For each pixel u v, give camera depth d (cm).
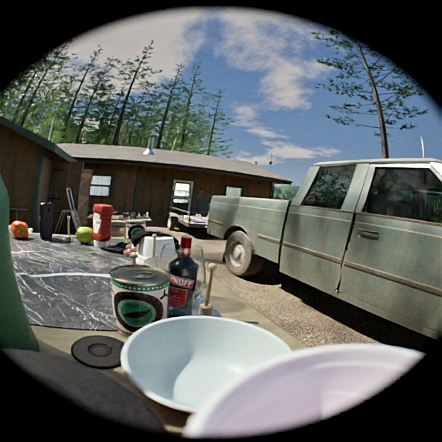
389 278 123.6
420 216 233.7
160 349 20.2
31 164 315.1
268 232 263.3
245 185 1075.7
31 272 39.5
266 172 1127.7
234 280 311.5
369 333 156.4
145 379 14.7
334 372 6.6
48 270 43.1
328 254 181.4
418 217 236.1
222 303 41.0
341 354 6.7
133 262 34.9
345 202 173.6
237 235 330.2
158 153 1041.7
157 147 2234.3
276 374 6.2
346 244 165.4
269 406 6.5
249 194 1090.9
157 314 25.9
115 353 21.0
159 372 17.8
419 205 229.7
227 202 366.4
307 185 224.6
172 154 1084.9
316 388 6.7
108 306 33.4
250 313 37.3
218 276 323.8
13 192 309.3
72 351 19.0
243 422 6.0
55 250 59.4
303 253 210.0
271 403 6.5
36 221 337.7
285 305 233.6
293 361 6.5
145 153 958.0
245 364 20.2
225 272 345.3
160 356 19.7
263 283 305.7
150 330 20.3
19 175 309.2
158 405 13.6
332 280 175.2
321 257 187.9
